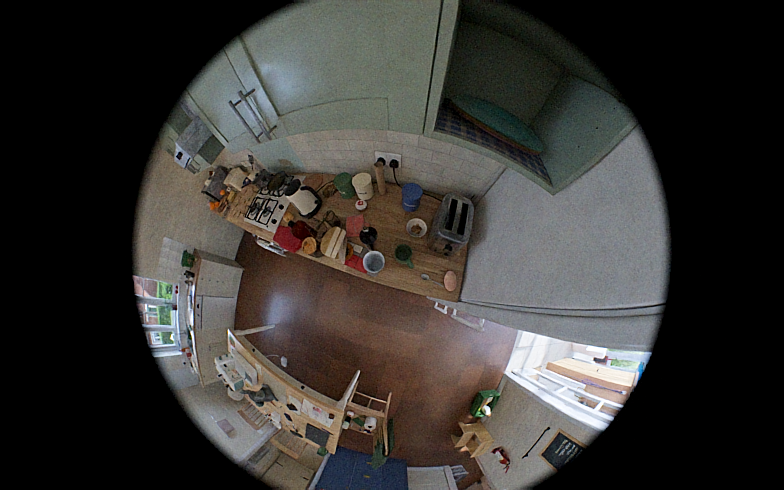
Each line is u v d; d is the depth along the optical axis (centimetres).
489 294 43.4
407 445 85.6
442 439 88.8
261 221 74.7
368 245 62.6
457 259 71.2
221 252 122.4
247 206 79.6
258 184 70.6
